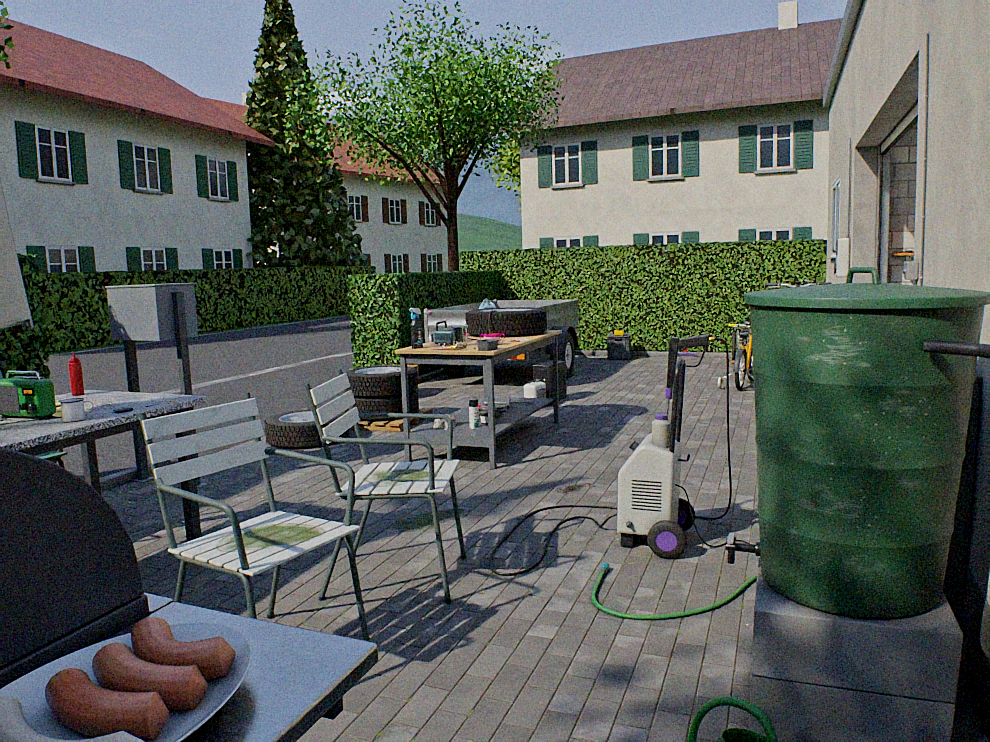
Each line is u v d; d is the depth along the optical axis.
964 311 1.607
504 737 1.941
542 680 2.214
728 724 1.964
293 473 4.628
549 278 10.489
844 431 1.684
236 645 0.696
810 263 9.183
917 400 1.625
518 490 4.148
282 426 5.259
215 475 4.623
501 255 10.718
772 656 1.836
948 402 1.645
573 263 10.335
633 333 10.162
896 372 1.616
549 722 2.002
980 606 1.979
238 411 2.476
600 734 1.940
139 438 4.498
